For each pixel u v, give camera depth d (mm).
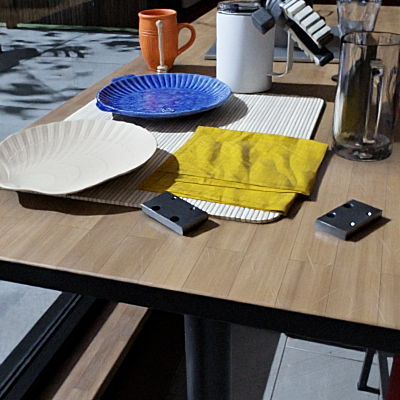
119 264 556
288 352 1933
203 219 613
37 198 683
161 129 859
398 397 777
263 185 676
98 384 1420
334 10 1690
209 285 522
